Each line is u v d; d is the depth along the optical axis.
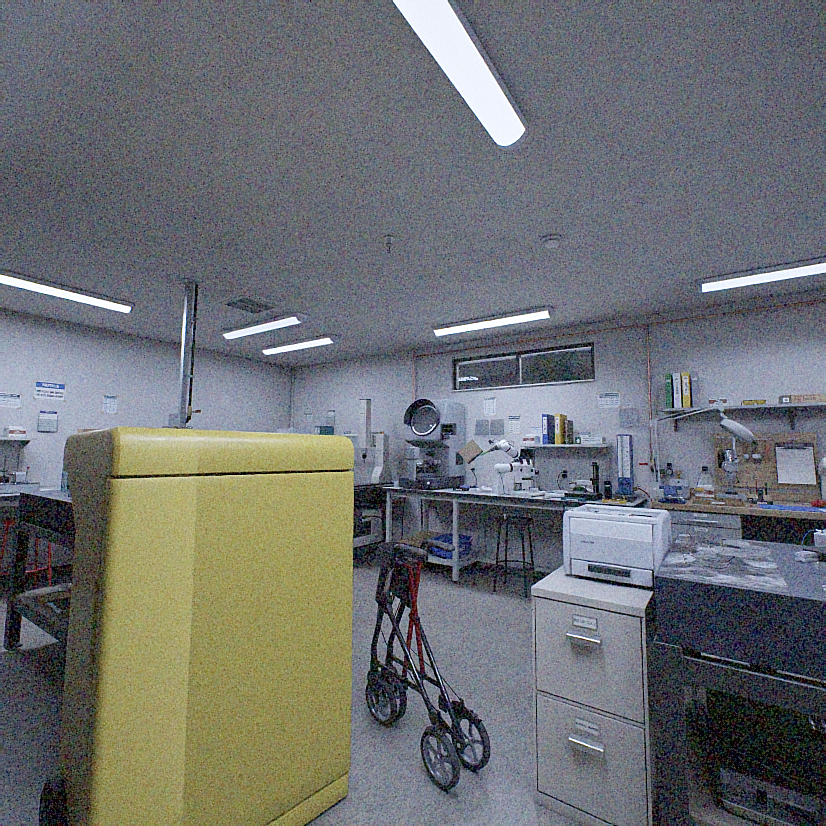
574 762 1.527
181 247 2.838
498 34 1.366
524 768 1.763
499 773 1.734
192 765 1.239
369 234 2.638
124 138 1.845
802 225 2.475
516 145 1.741
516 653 2.772
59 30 1.370
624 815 1.430
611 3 1.268
